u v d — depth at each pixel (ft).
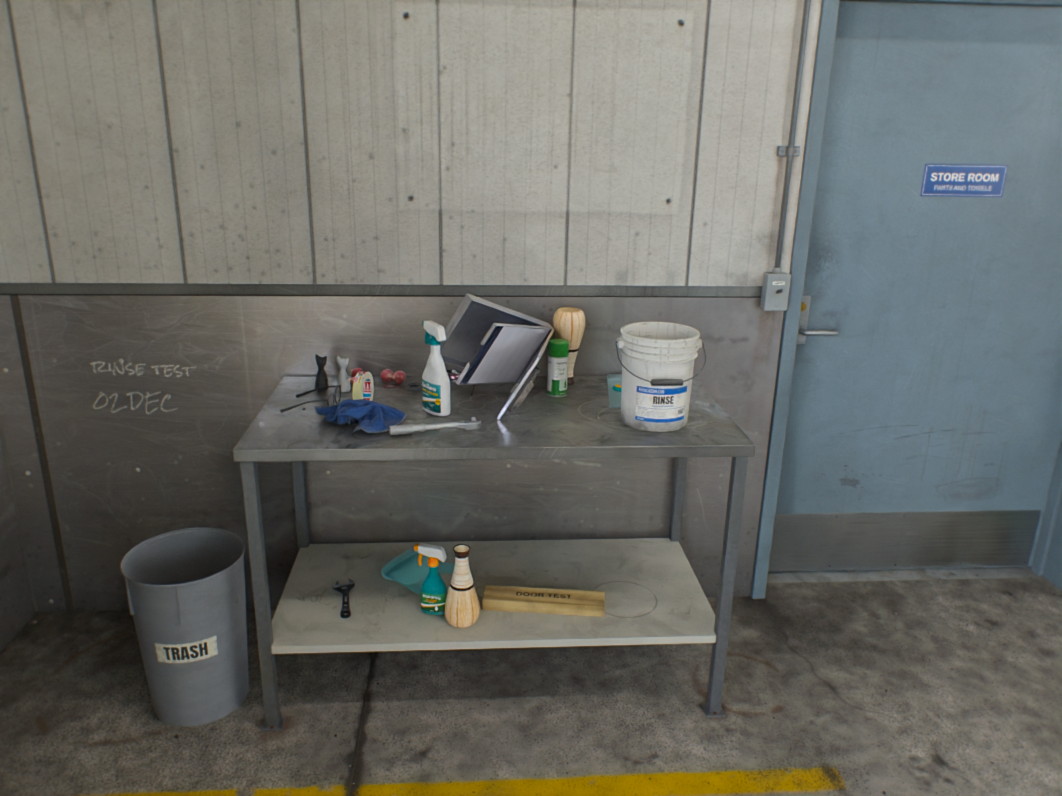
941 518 10.960
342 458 7.240
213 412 9.278
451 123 8.477
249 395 9.244
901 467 10.685
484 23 8.201
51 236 8.565
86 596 9.894
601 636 8.116
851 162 9.408
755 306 9.310
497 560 9.468
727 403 9.660
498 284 9.036
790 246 9.120
